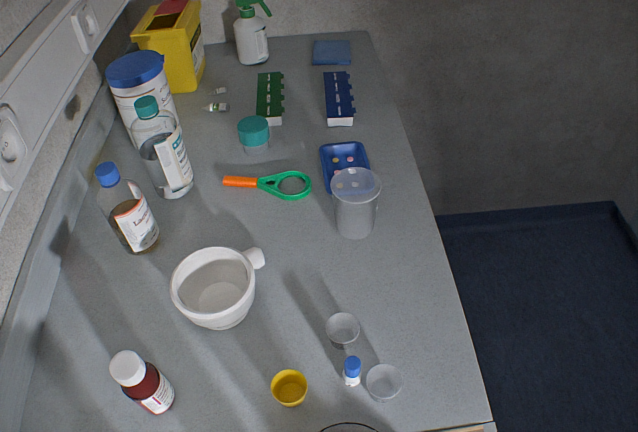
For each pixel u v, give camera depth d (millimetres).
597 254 1701
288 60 1027
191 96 946
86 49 697
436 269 629
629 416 1256
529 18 1108
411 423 489
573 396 1328
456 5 1077
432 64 1218
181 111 910
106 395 519
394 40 1153
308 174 765
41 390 520
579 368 1391
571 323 1507
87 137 775
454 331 564
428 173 1561
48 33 582
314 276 630
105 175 552
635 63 1222
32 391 518
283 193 723
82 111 797
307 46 1071
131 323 588
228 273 605
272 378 534
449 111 1353
